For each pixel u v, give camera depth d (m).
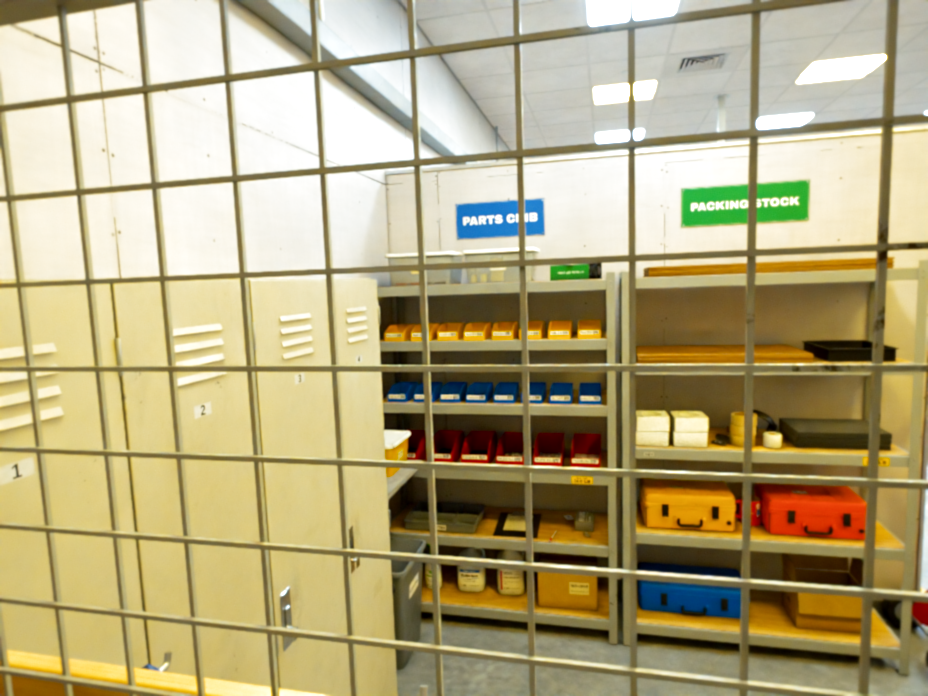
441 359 3.504
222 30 0.306
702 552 3.279
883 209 0.246
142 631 0.990
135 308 0.981
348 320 1.788
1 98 0.345
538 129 6.954
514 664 2.838
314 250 2.607
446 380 3.512
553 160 3.218
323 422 1.629
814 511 2.747
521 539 3.042
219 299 1.195
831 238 2.954
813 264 2.579
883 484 0.255
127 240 1.587
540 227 3.278
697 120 6.818
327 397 1.654
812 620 2.822
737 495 3.201
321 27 2.464
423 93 4.199
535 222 3.281
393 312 3.541
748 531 0.273
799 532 2.778
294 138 2.446
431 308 3.483
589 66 4.954
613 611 2.944
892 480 0.255
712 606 2.954
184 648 1.088
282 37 2.361
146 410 1.003
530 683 0.307
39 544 0.812
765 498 2.863
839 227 2.940
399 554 0.314
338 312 1.727
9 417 0.773
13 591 0.776
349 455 1.792
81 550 0.877
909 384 2.948
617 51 4.654
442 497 3.605
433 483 0.308
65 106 1.407
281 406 1.420
